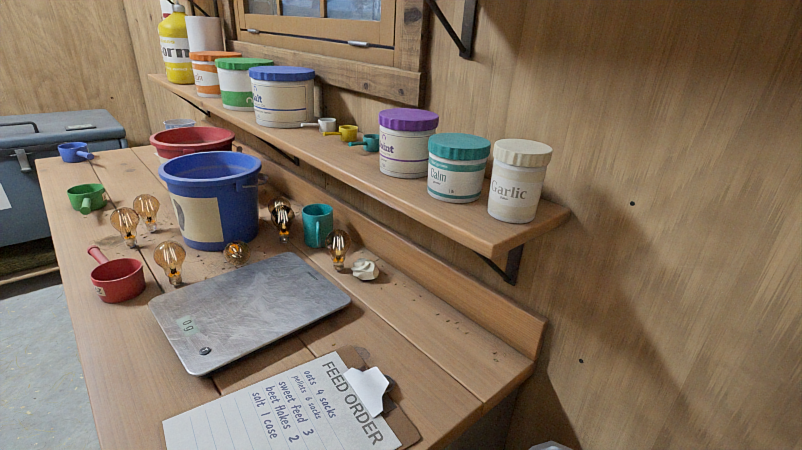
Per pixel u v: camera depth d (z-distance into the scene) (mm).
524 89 648
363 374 684
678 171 516
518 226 570
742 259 489
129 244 1026
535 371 779
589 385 696
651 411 624
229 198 992
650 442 638
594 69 561
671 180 525
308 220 1046
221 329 744
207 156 1126
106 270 877
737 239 488
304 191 1282
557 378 744
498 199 572
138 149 1762
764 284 479
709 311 530
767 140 445
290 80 955
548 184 658
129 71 2730
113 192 1343
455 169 606
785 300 468
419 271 940
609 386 668
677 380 583
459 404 659
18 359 1844
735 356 521
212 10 1523
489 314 805
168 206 1268
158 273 944
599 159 587
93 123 2268
